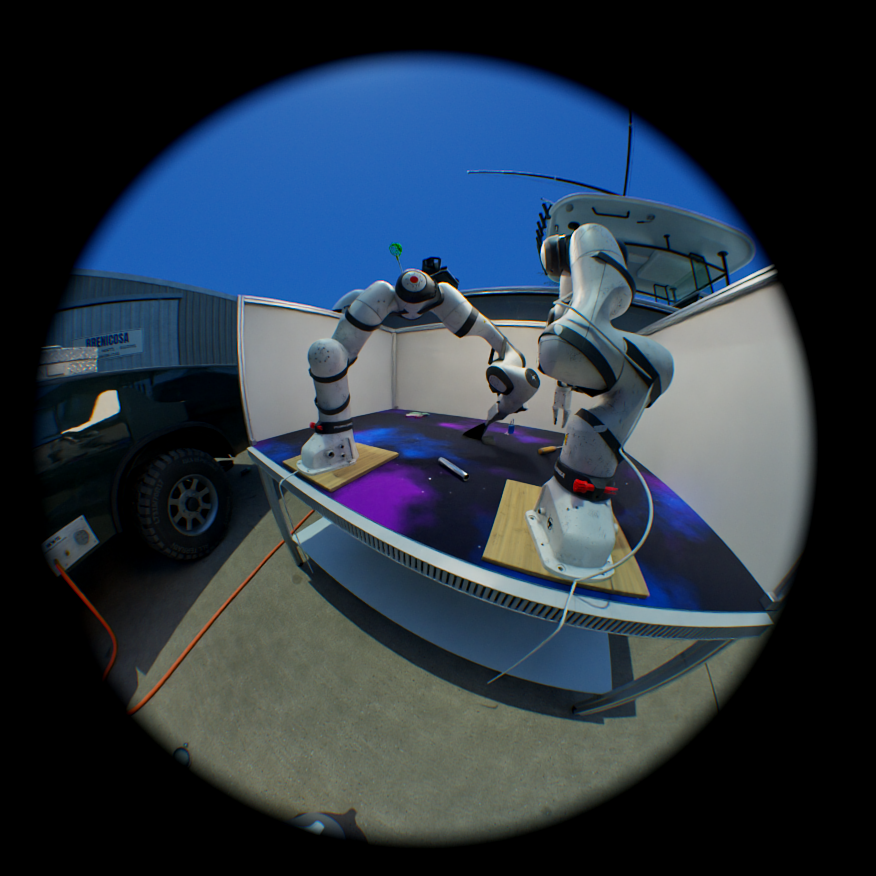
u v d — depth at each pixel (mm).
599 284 186
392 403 1831
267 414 873
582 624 185
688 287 1068
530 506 416
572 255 218
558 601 207
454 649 568
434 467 644
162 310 1452
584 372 230
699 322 250
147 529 498
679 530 256
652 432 614
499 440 962
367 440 899
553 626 595
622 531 310
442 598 803
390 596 804
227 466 2278
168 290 1417
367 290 472
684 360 371
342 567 938
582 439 263
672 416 471
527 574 260
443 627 663
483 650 553
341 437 589
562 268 286
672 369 158
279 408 929
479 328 559
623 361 191
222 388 1183
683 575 156
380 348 1534
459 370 1459
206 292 2119
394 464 657
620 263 159
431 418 1438
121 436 375
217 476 1148
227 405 1256
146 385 512
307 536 1119
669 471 466
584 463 264
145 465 595
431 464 666
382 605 754
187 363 2308
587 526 235
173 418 737
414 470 619
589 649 446
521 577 256
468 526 379
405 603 773
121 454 376
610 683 281
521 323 1111
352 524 379
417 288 436
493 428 1211
